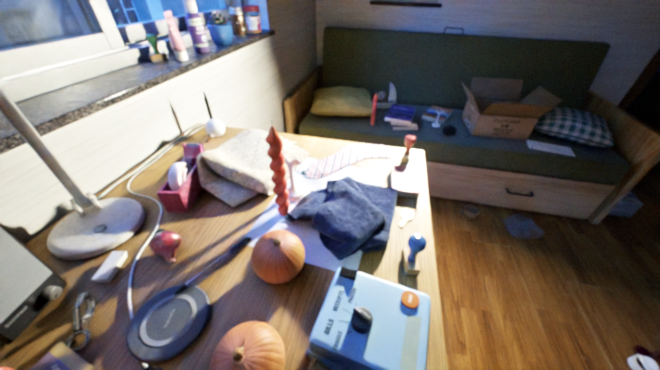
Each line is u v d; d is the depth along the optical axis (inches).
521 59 64.71
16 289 12.80
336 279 13.16
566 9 62.87
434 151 57.74
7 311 12.51
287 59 59.13
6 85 19.24
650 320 43.70
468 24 68.66
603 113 61.84
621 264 52.27
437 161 59.97
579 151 54.36
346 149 27.91
